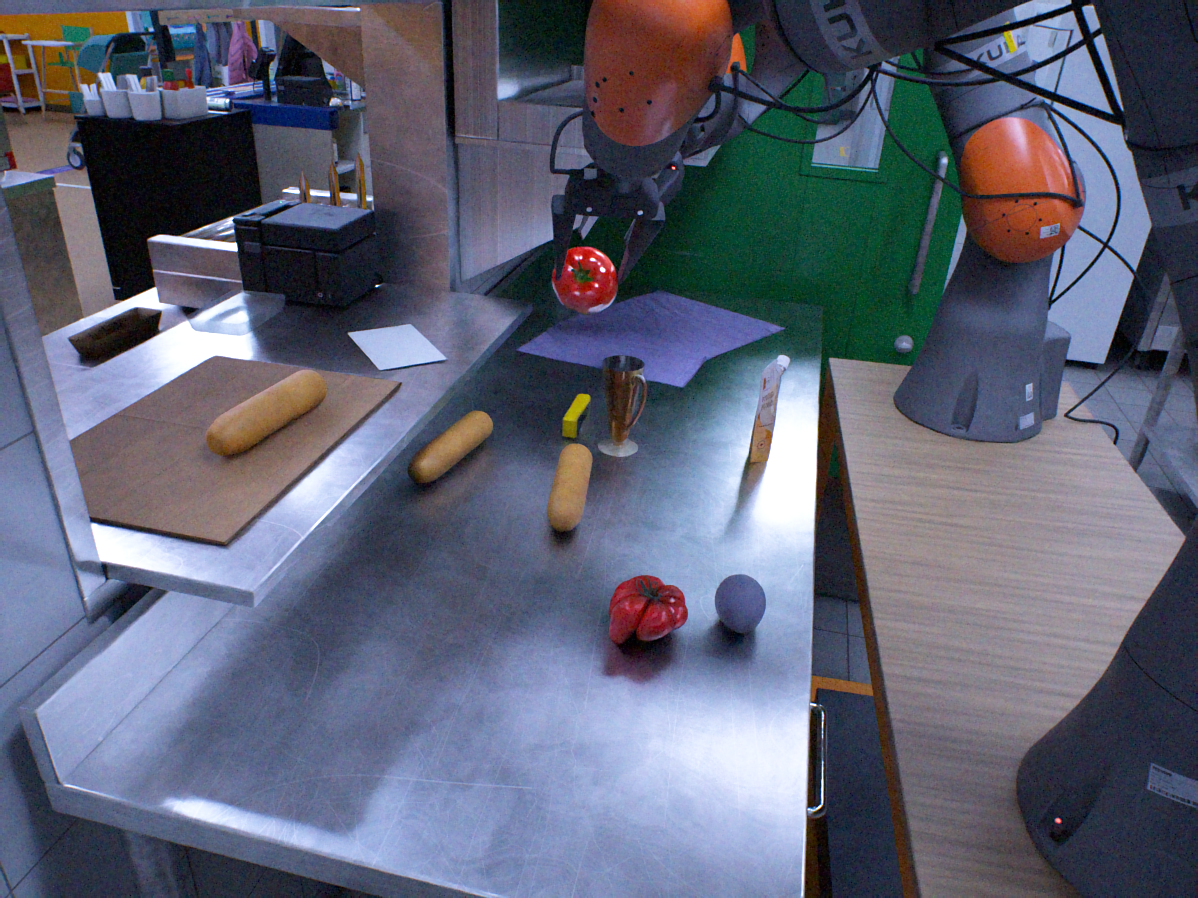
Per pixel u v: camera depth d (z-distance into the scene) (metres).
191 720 0.868
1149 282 4.154
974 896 0.701
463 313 1.525
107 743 0.838
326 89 4.923
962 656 0.956
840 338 2.220
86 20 9.100
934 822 0.762
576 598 1.067
